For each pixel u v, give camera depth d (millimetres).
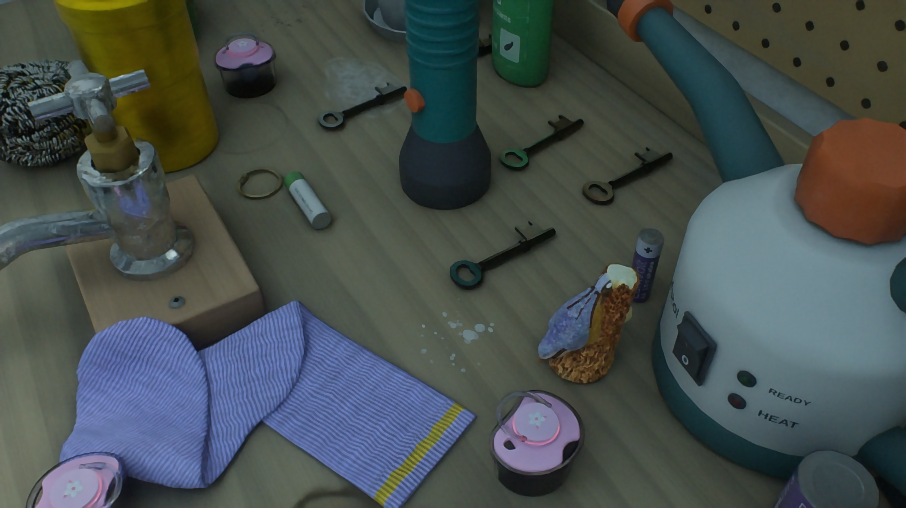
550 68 660
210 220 492
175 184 516
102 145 407
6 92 547
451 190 527
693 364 380
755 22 494
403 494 389
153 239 447
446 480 399
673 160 574
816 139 339
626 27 450
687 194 548
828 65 460
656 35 434
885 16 418
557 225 528
